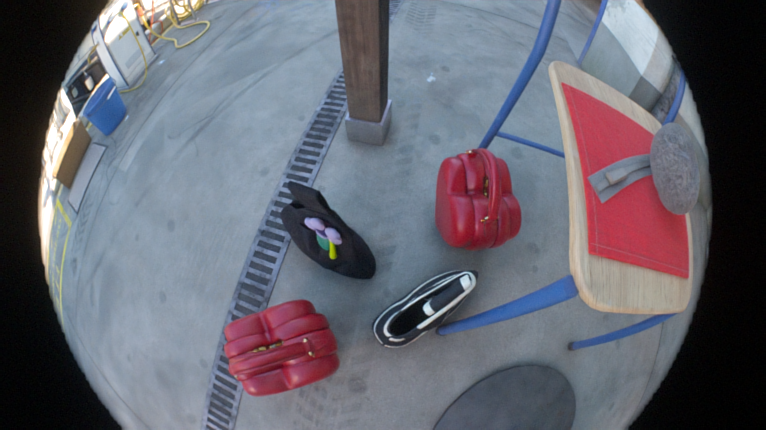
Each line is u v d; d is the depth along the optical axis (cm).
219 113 90.6
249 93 94.4
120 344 52.4
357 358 56.7
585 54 98.3
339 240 46.1
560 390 47.2
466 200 51.1
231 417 47.9
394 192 74.4
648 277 18.1
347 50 53.8
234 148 82.7
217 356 55.2
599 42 81.7
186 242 68.9
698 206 68.5
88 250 66.3
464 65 99.0
